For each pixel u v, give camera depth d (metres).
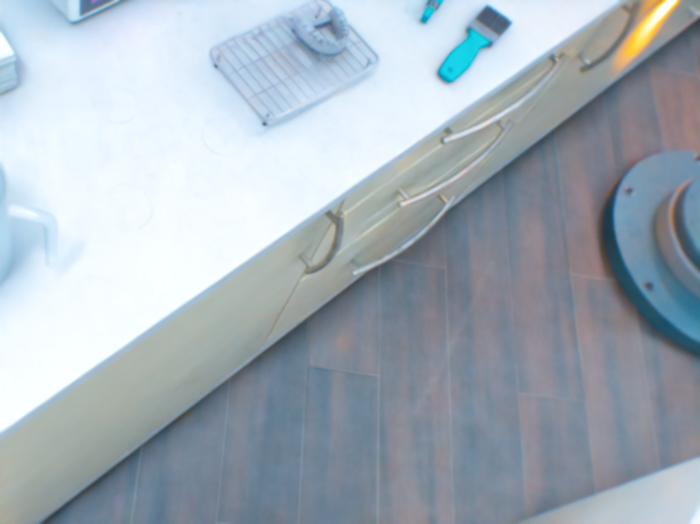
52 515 1.456
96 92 0.892
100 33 0.929
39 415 0.843
